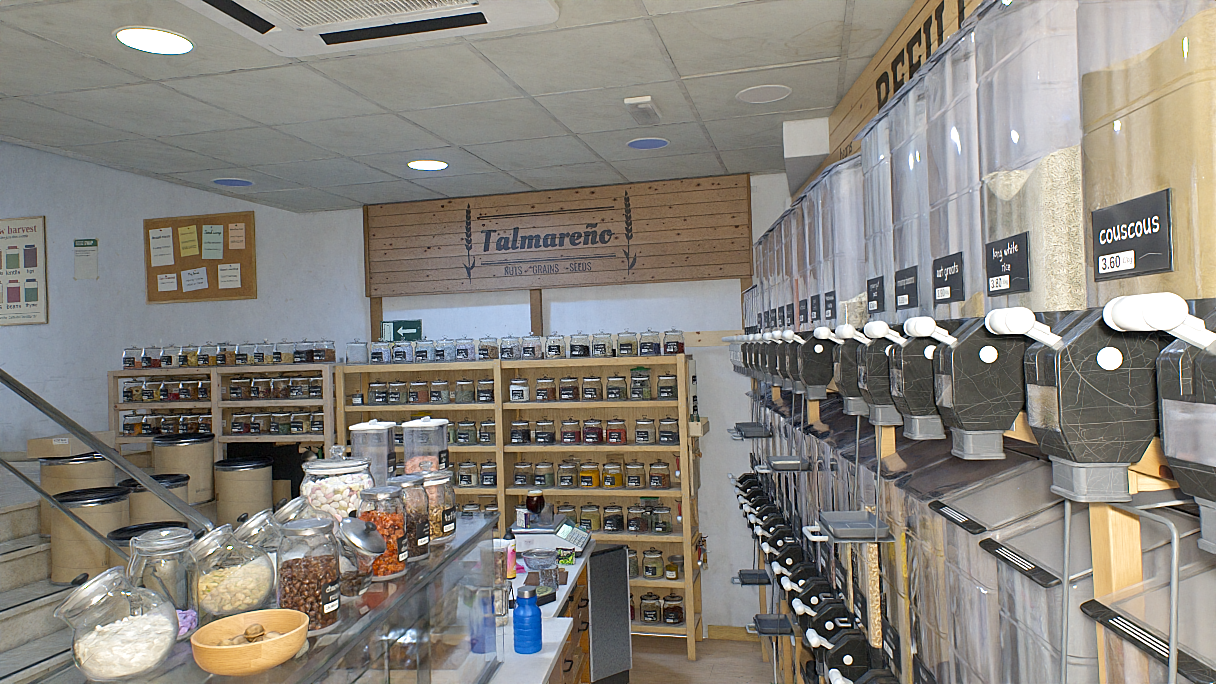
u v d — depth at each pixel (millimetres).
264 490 5141
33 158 6165
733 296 4862
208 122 3404
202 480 5045
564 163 4362
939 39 2198
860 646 1986
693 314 4922
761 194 4826
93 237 6029
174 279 5840
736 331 4729
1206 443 586
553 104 3290
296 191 4870
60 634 3821
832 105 3449
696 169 4616
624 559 4268
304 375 5434
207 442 5088
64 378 6083
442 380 5298
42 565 4116
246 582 1600
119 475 5178
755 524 3526
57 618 3871
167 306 5867
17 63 2698
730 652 4655
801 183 4288
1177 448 618
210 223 5772
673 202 4836
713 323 4891
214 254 5760
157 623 1383
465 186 4873
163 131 3521
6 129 3442
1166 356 623
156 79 2873
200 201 5804
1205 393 580
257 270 5686
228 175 4396
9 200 6217
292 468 5595
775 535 3098
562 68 2869
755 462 4205
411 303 5392
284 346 5628
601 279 4943
